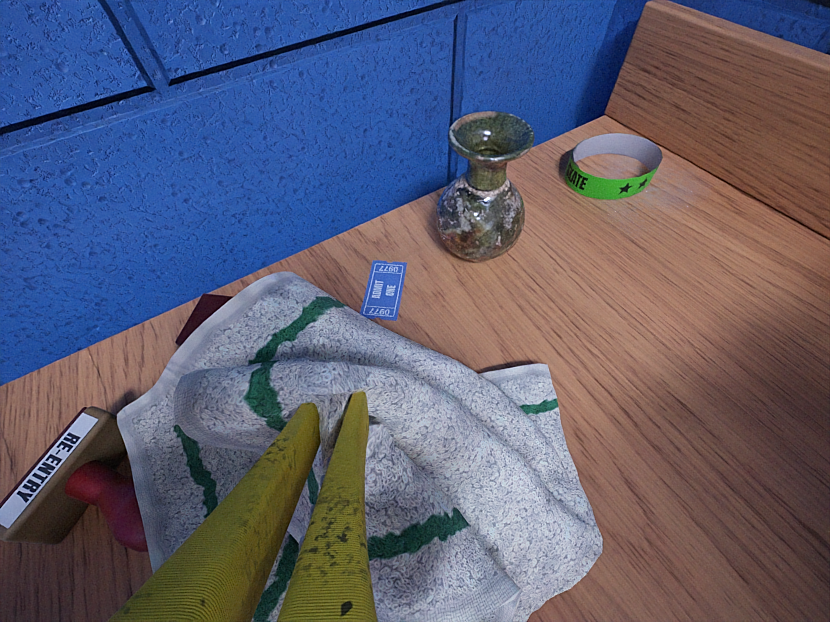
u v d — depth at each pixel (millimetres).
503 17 290
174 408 101
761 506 184
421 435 120
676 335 237
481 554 115
